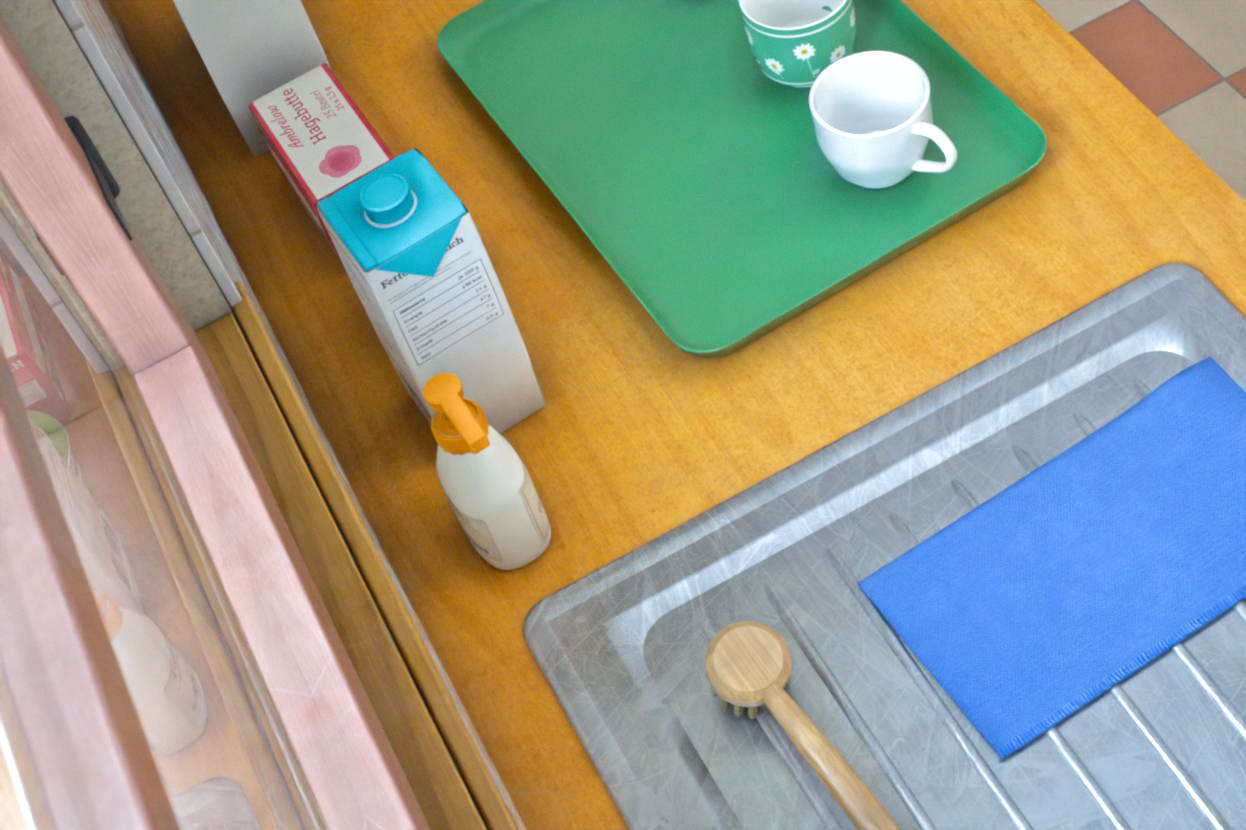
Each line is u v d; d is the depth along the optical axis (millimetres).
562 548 1219
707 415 1256
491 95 1476
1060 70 1368
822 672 1129
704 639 1163
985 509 1168
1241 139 2458
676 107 1426
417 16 1552
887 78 1331
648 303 1315
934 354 1245
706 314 1304
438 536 1245
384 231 1136
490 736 1150
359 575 944
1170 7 2621
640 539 1210
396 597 931
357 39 1551
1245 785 1036
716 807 1091
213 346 1054
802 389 1251
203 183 1490
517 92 1472
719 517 1202
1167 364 1207
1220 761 1047
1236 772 1042
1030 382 1214
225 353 1049
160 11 1628
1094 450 1175
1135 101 1336
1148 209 1277
